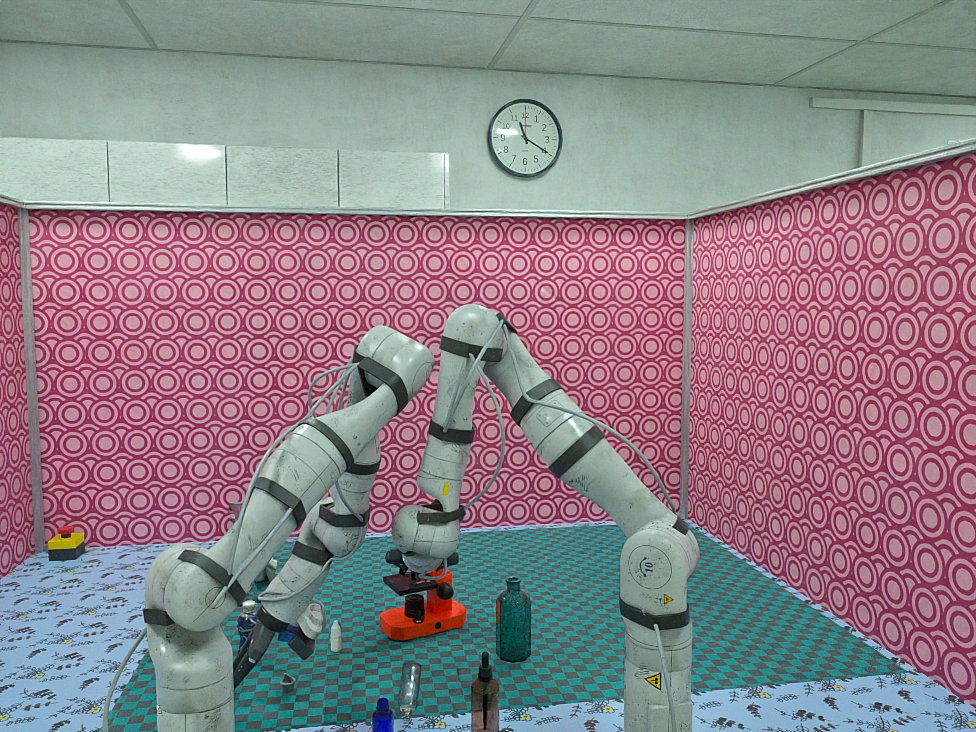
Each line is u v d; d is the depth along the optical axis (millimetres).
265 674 1396
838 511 1634
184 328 2111
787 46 2695
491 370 1197
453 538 1151
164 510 2142
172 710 921
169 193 2448
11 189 2359
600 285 2296
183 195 2457
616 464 1088
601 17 2414
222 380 2139
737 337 2056
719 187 3180
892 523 1470
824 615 1652
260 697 1315
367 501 1246
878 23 2471
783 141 3219
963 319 1290
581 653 1477
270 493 976
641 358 2337
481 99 2958
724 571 1920
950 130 3369
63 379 2070
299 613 1261
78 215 2043
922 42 2655
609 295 2304
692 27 2504
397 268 2193
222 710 945
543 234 2255
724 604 1713
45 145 2368
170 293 2097
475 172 2977
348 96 2861
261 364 2153
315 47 2698
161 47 2695
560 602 1726
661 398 2358
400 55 2788
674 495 2392
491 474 2289
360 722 1237
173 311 2102
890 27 2500
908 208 1414
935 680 1366
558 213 2242
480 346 1121
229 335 2132
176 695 918
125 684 1362
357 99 2868
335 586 1824
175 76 2739
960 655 1308
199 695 923
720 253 2144
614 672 1401
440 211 2185
